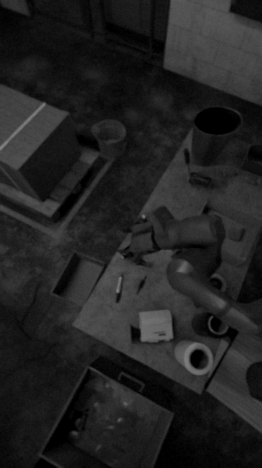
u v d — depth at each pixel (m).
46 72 2.972
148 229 0.724
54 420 1.705
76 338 1.905
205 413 1.772
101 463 1.320
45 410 1.723
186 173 1.505
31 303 1.981
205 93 2.999
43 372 1.808
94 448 1.351
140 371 1.847
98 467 1.274
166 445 1.690
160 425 1.337
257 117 2.901
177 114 2.840
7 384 1.767
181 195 1.445
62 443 1.316
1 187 2.194
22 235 2.189
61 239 2.197
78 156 2.338
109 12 3.149
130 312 1.186
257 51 2.515
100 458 1.336
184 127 2.774
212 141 1.293
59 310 1.974
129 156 2.578
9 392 1.750
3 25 3.253
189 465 1.657
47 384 1.781
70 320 1.951
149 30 2.843
